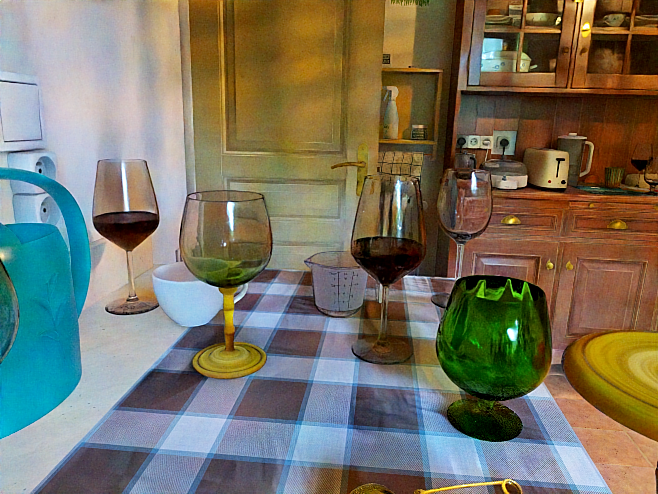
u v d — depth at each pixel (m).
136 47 0.895
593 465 0.432
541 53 2.559
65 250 0.507
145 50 0.929
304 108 1.953
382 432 0.469
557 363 2.464
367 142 1.986
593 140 2.636
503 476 0.415
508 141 2.661
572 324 2.419
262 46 1.896
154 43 0.964
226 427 0.470
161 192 1.028
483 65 2.427
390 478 0.409
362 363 0.603
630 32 2.252
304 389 0.540
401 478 0.409
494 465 0.428
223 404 0.507
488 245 2.353
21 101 0.598
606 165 2.660
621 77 2.297
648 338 0.203
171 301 0.659
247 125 1.966
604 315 2.385
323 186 2.038
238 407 0.503
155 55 0.970
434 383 0.561
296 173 2.012
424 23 2.612
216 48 1.894
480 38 2.312
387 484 0.402
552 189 2.285
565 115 2.619
